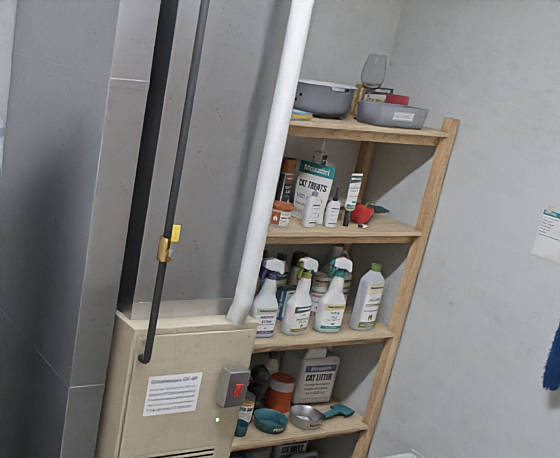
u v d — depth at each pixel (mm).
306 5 1863
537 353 2472
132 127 1879
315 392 3184
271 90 2010
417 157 2881
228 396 2187
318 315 2855
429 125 2826
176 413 2185
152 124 1953
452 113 2734
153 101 1945
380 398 3045
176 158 1858
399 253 2975
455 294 2750
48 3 2120
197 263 2112
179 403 2175
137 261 2046
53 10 2091
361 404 3179
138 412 2129
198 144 1981
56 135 2100
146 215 1996
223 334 2150
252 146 2048
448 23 2732
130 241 2077
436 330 2830
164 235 1920
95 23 1868
